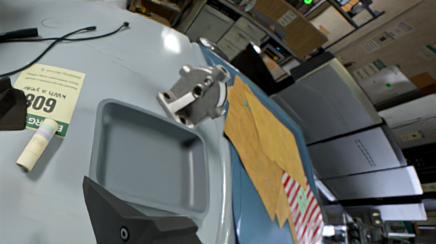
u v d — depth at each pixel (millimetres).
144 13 1510
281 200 147
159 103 199
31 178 187
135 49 227
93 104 202
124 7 1778
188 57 228
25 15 267
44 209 179
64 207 179
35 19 259
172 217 55
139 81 209
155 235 51
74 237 172
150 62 219
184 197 167
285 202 144
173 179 172
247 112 193
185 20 1258
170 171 175
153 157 179
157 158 179
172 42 237
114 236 82
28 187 185
